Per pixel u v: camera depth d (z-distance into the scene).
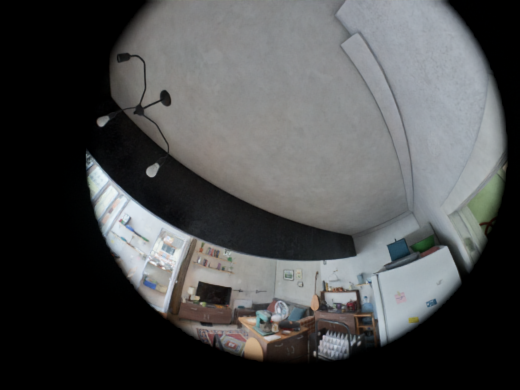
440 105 0.201
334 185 0.997
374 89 0.496
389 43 0.233
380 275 0.496
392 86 0.409
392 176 0.957
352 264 1.906
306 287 2.112
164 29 0.235
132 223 1.022
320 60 0.447
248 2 0.268
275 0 0.274
